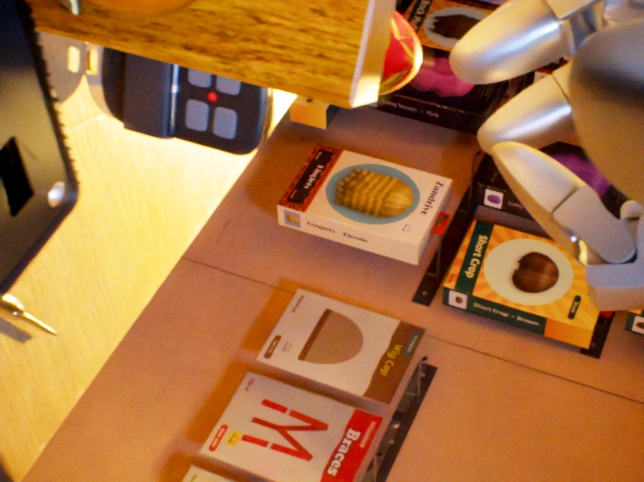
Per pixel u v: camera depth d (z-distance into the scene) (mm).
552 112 362
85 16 261
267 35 245
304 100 2114
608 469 1673
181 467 1695
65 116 341
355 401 1776
